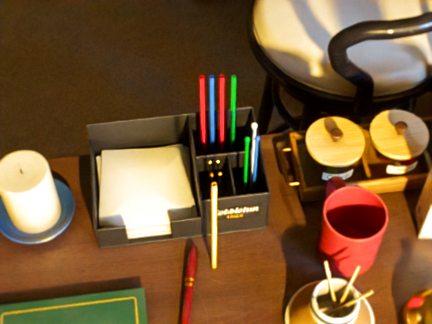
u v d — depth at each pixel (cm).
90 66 239.2
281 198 109.5
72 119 227.2
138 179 107.3
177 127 108.6
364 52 133.3
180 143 111.8
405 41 134.8
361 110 131.3
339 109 140.4
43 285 101.8
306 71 132.9
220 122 103.2
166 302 100.4
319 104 141.0
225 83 235.1
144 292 99.8
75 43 244.8
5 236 106.1
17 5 254.7
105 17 251.4
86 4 254.9
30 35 246.9
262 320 98.9
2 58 241.2
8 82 235.5
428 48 134.4
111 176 107.6
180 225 102.6
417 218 106.4
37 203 100.3
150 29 248.3
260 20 139.6
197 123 108.5
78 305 98.6
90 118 227.4
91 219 107.6
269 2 141.1
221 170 106.1
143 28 248.5
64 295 101.0
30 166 100.3
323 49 133.9
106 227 103.1
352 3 139.6
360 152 105.5
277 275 102.6
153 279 102.3
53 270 103.1
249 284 101.8
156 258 104.1
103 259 104.0
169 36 246.5
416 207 106.6
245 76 236.7
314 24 136.8
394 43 134.4
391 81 131.5
